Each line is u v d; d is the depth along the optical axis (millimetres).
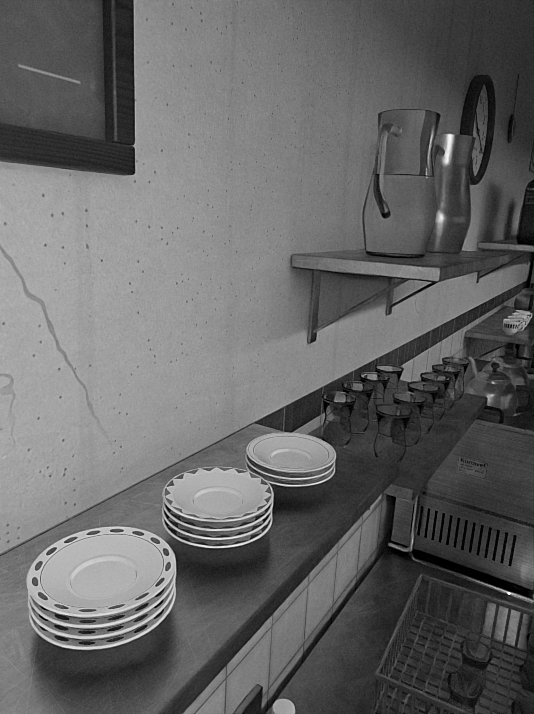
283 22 760
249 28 699
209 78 651
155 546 465
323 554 563
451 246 1113
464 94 1577
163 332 658
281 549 544
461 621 1320
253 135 745
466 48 1517
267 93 756
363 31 970
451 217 1088
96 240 550
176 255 654
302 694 1096
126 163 538
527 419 1418
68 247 523
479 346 2457
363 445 1006
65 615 395
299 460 690
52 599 396
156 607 419
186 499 555
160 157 605
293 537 565
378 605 1361
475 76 1632
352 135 1003
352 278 1114
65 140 476
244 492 576
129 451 642
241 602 467
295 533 572
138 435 651
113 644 392
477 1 1531
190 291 688
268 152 782
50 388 533
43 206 493
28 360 507
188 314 692
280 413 947
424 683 1137
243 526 516
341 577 1372
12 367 494
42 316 512
